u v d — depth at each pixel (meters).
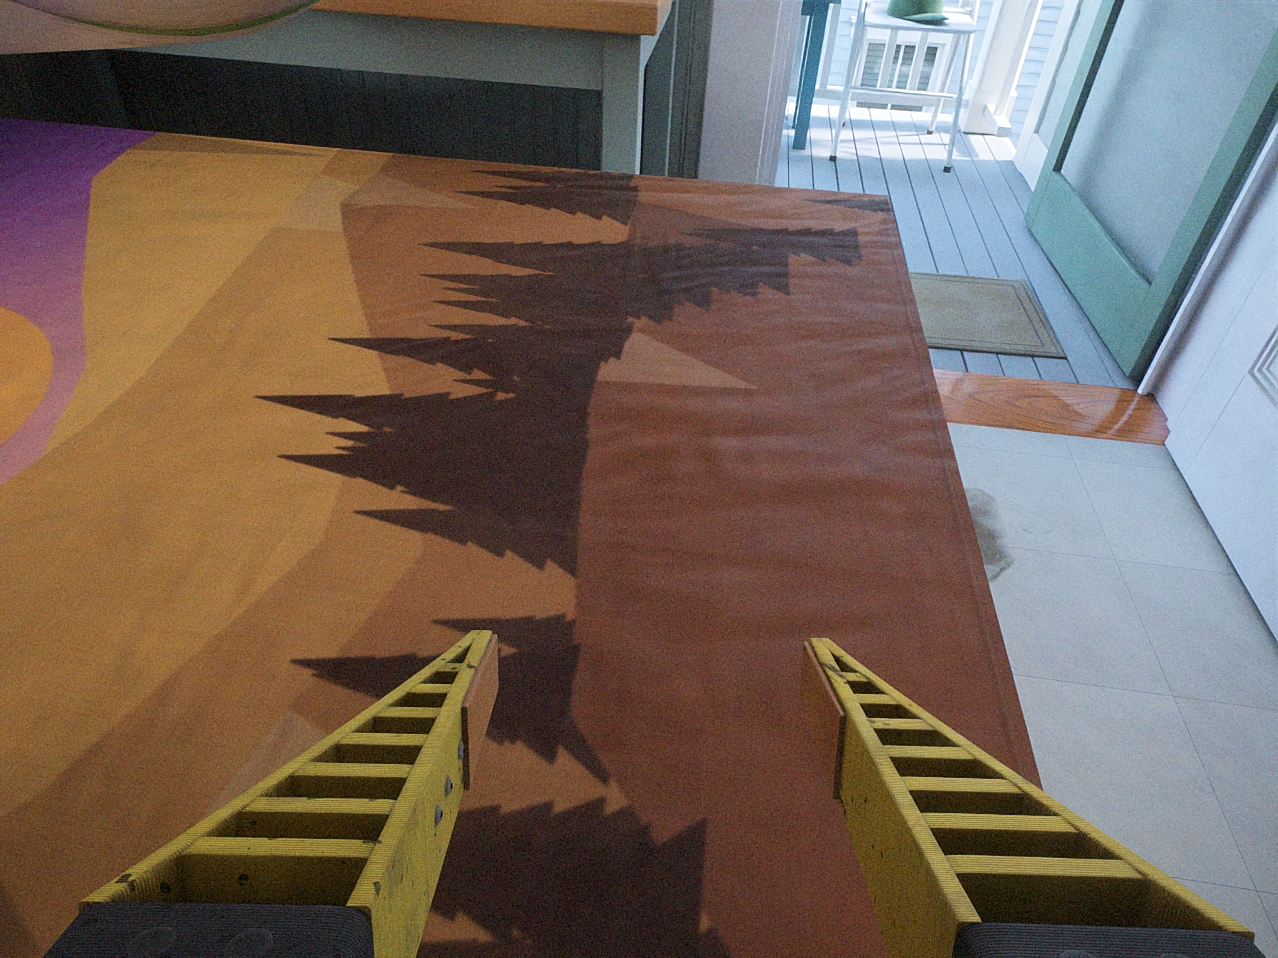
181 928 0.087
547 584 0.502
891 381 0.683
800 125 3.168
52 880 0.364
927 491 0.580
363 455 0.588
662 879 0.372
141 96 1.690
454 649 0.157
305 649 0.461
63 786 0.397
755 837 0.388
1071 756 1.263
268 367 0.667
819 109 3.607
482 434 0.611
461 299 0.761
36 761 0.406
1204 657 1.415
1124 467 1.797
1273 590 1.453
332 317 0.729
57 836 0.379
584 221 0.899
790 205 0.950
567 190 0.961
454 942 0.350
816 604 0.498
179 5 0.112
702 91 1.534
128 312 0.723
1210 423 1.687
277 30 1.045
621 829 0.389
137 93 1.688
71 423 0.605
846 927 0.360
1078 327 2.249
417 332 0.715
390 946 0.098
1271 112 1.646
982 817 0.108
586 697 0.443
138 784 0.398
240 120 1.692
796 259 0.846
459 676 0.145
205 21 0.130
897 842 0.110
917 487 0.582
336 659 0.456
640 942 0.353
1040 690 1.351
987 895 0.099
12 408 0.615
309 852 0.099
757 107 1.526
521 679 0.450
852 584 0.511
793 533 0.543
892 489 0.580
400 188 0.948
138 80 1.671
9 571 0.497
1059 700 1.338
